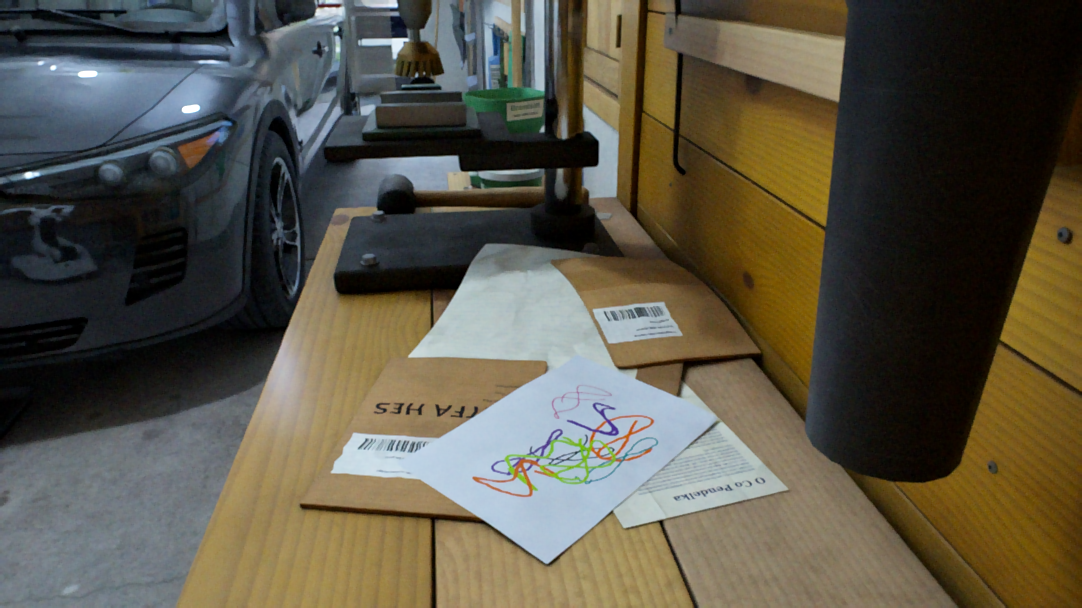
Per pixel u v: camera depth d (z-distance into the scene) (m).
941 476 0.319
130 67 2.381
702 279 0.851
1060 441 0.358
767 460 0.547
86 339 2.037
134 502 1.894
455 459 0.543
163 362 2.577
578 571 0.447
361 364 0.684
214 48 2.741
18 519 1.837
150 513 1.855
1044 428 0.367
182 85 2.309
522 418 0.588
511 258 0.846
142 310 2.062
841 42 0.490
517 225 0.969
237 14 2.905
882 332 0.295
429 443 0.561
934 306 0.282
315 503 0.498
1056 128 0.259
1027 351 0.376
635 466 0.538
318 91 3.799
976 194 0.263
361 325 0.760
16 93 2.118
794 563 0.451
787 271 0.635
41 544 1.755
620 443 0.562
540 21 2.141
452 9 6.264
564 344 0.696
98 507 1.877
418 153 0.791
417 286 0.839
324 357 0.696
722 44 0.692
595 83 1.448
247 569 0.449
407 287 0.838
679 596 0.428
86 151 1.949
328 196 4.494
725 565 0.450
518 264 0.833
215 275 2.190
